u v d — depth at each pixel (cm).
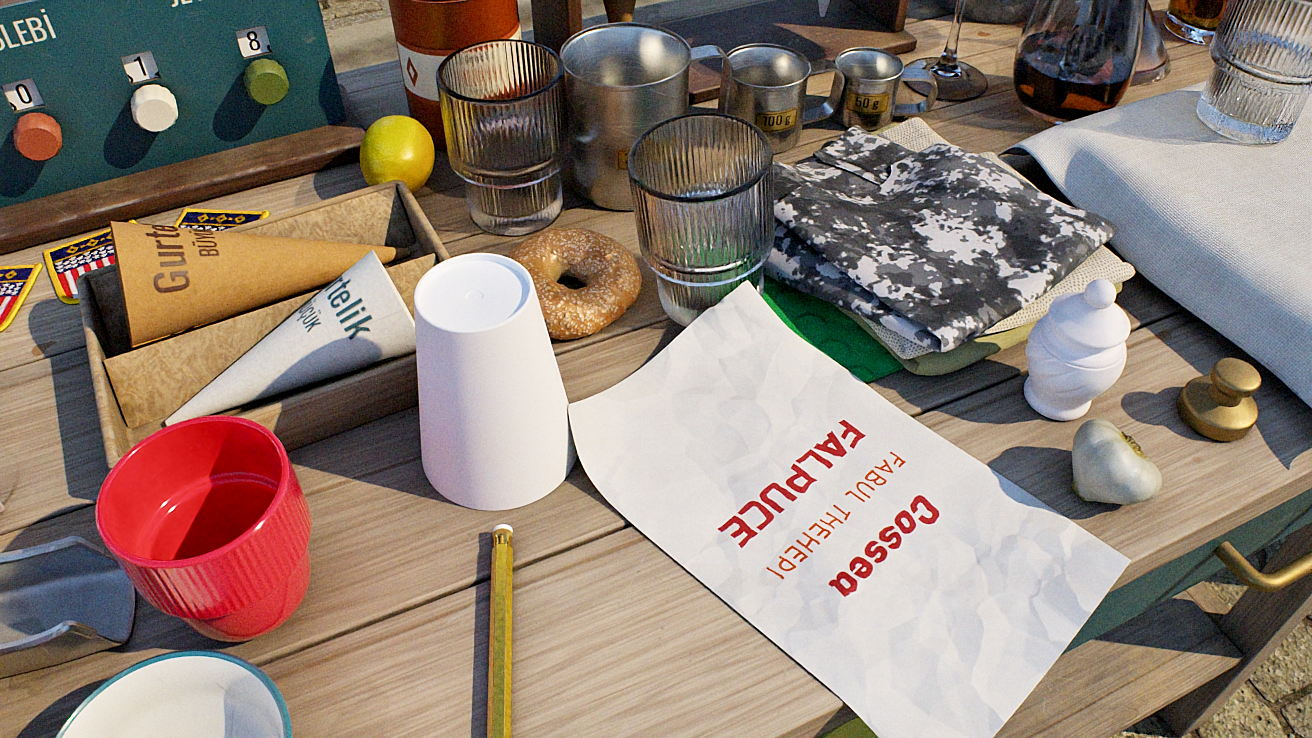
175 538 45.2
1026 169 72.2
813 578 48.0
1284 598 96.2
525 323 45.2
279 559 41.3
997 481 52.0
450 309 45.3
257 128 71.1
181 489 45.1
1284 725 118.3
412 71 69.6
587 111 63.5
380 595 47.4
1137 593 58.6
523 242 62.2
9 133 63.6
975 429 54.7
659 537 49.6
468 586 48.2
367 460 53.2
